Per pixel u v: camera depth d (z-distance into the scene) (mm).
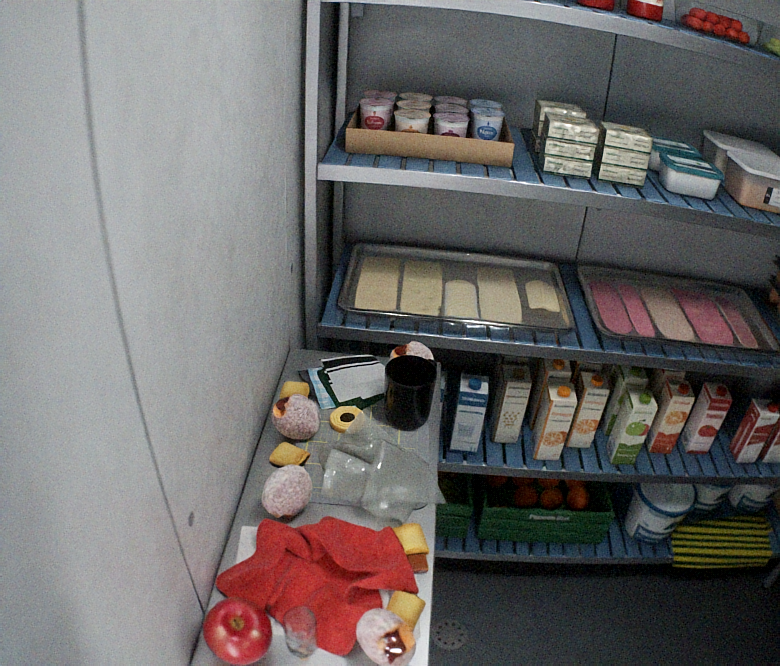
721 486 1734
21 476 337
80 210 389
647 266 1620
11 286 317
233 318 814
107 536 465
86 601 421
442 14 1298
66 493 397
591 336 1348
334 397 1102
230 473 856
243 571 783
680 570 1871
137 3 407
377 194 1581
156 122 492
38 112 315
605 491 1781
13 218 310
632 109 1376
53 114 332
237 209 776
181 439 645
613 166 1123
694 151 1227
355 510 910
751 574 1830
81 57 349
